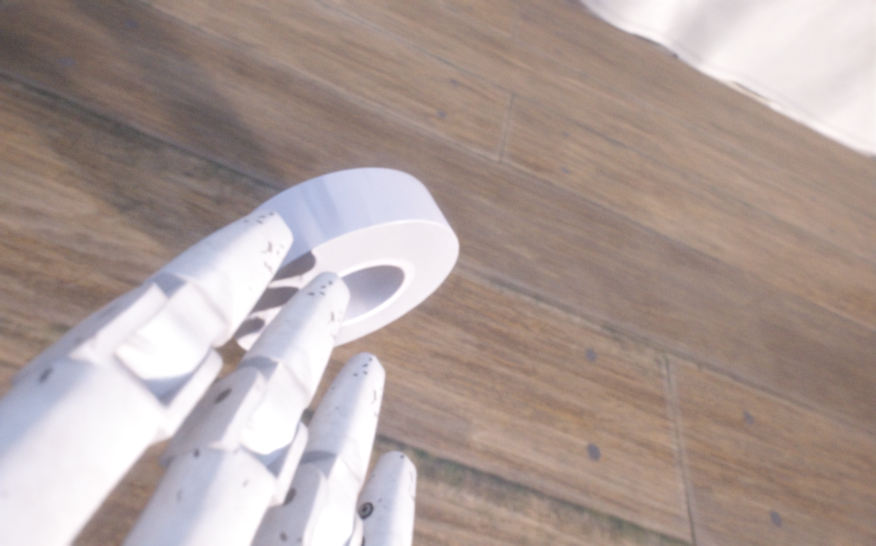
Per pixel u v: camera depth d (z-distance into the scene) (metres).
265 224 0.081
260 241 0.078
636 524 0.162
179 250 0.162
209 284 0.063
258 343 0.077
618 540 0.156
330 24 0.291
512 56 0.359
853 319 0.302
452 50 0.329
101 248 0.153
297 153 0.212
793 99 0.533
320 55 0.266
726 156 0.391
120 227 0.160
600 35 0.464
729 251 0.298
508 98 0.316
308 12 0.290
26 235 0.147
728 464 0.192
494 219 0.233
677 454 0.186
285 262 0.102
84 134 0.177
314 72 0.254
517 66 0.351
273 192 0.193
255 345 0.077
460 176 0.245
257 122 0.215
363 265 0.120
